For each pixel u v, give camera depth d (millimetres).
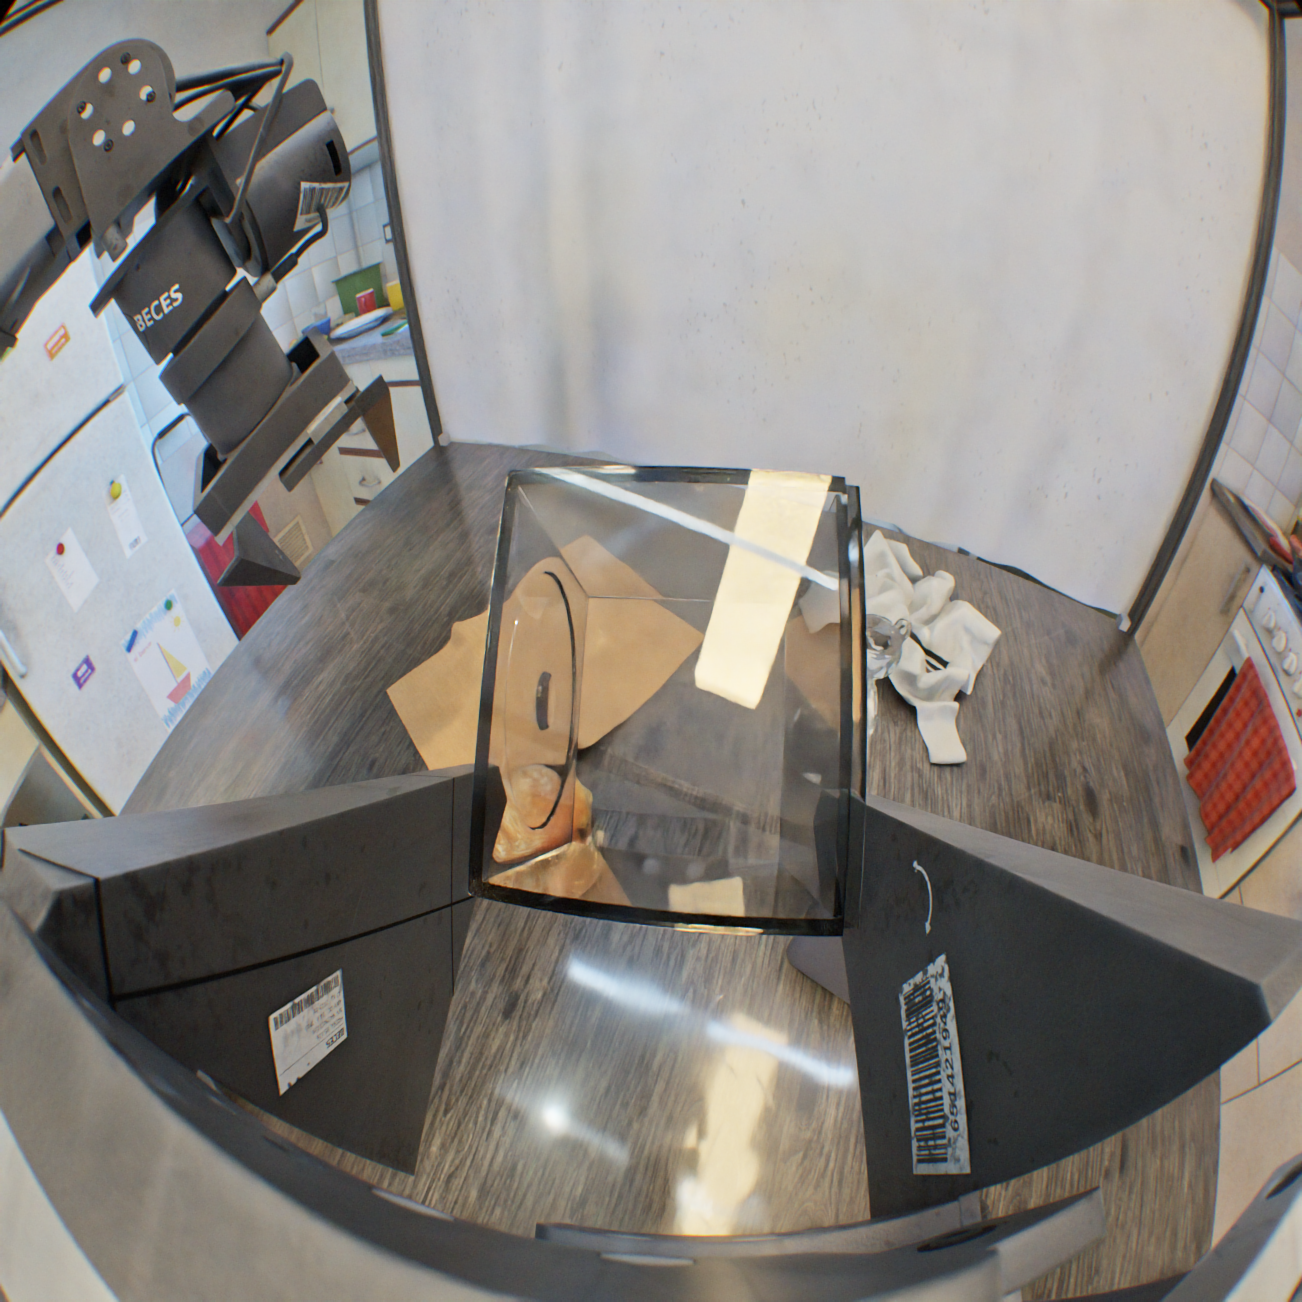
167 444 1117
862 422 628
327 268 1538
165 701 928
